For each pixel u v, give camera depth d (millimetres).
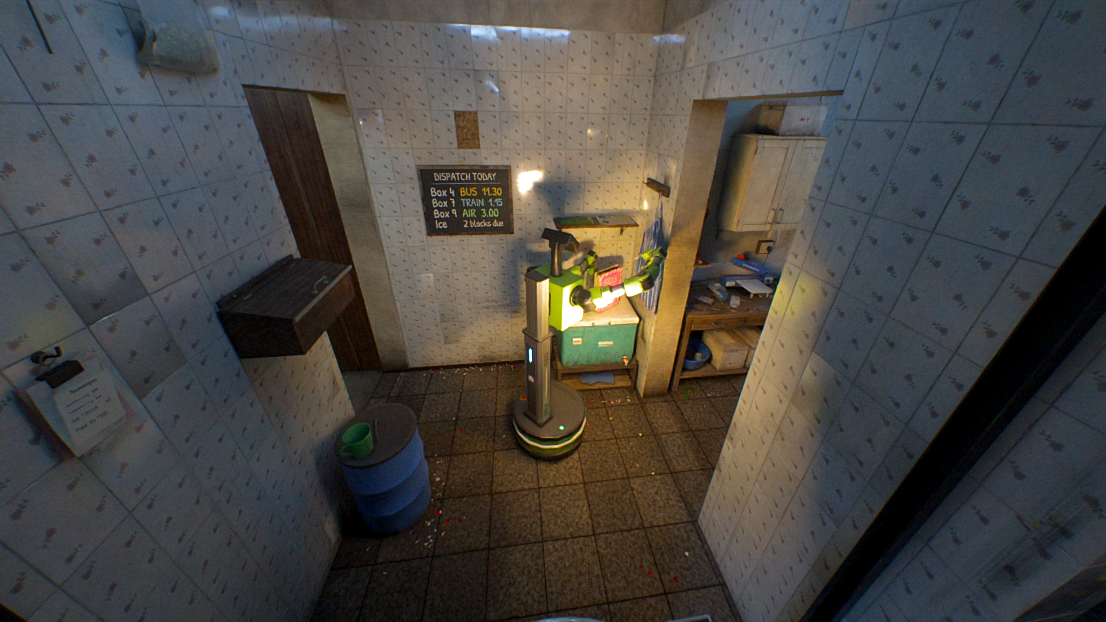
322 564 1670
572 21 2105
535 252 2751
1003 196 684
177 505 989
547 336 1951
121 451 857
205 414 1087
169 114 1012
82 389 752
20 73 707
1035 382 635
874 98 919
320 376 1716
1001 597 710
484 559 1782
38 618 701
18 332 689
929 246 810
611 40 2174
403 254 2618
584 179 2542
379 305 2759
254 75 1354
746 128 2528
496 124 2303
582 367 2653
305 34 1706
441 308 2866
